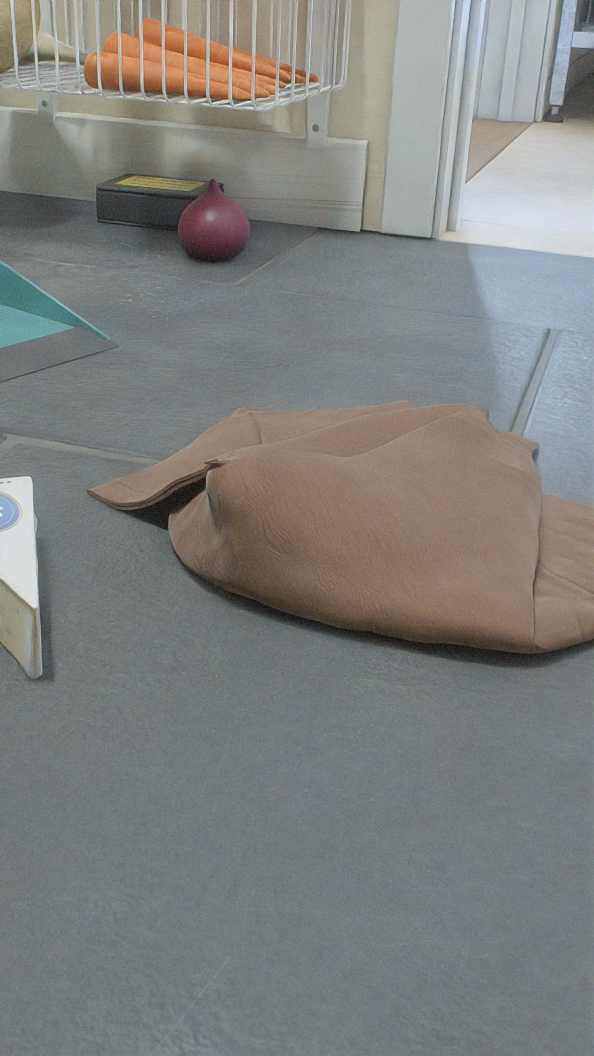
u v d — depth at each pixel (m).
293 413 0.702
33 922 0.340
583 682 0.470
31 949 0.331
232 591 0.512
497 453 0.596
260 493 0.487
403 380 0.806
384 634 0.484
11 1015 0.310
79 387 0.762
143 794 0.395
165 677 0.460
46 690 0.448
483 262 1.157
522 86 2.272
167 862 0.366
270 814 0.388
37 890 0.352
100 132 1.300
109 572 0.537
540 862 0.373
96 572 0.536
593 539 0.579
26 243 1.136
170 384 0.776
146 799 0.393
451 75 1.166
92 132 1.303
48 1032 0.306
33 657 0.447
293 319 0.932
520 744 0.430
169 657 0.473
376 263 1.132
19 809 0.385
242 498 0.487
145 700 0.445
